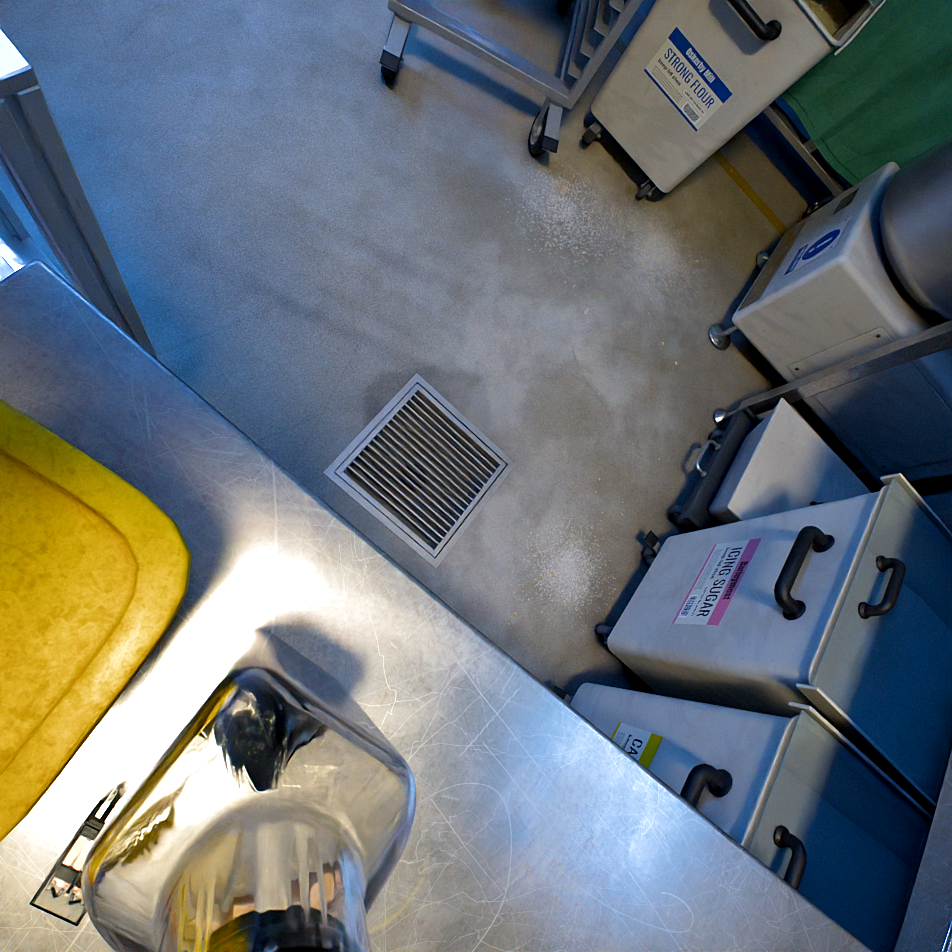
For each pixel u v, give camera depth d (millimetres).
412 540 1235
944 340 1103
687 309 1714
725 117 1368
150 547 167
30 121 360
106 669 156
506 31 1648
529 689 329
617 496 1474
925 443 1535
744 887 361
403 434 1298
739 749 765
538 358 1461
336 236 1304
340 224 1314
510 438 1382
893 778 783
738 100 1322
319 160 1325
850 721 736
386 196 1377
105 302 583
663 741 894
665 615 1146
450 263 1412
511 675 327
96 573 166
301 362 1215
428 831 292
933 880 498
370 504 1214
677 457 1581
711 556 1165
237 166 1242
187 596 270
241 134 1260
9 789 143
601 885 323
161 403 281
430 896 286
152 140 1178
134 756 249
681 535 1338
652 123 1494
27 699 153
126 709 251
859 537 866
